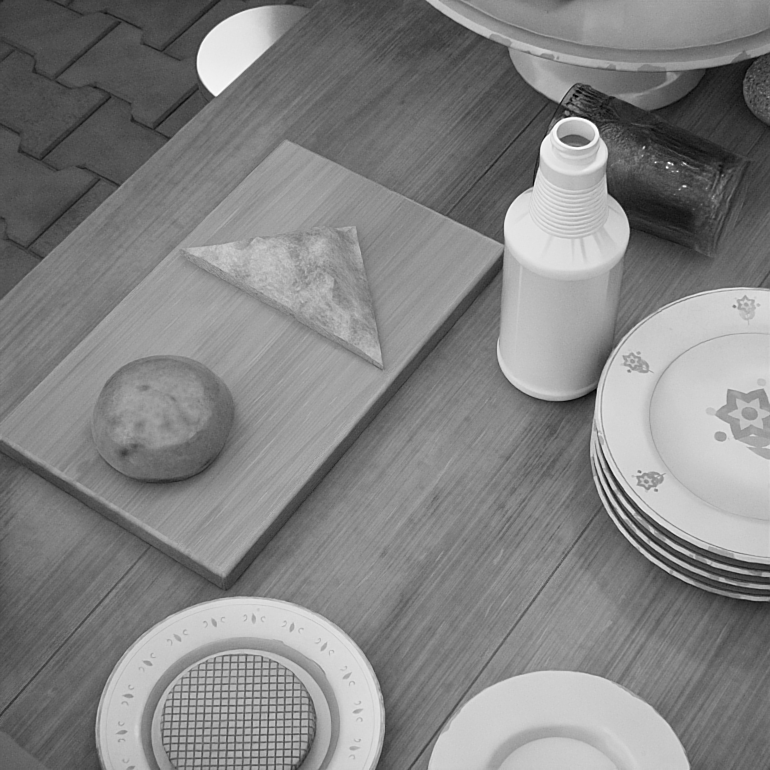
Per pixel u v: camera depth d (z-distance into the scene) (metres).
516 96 1.224
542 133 1.201
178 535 0.983
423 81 1.234
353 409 1.035
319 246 1.070
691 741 0.921
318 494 1.021
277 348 1.064
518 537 1.001
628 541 0.999
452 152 1.190
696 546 0.944
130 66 2.605
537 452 1.037
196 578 0.986
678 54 1.049
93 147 2.501
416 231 1.122
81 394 1.044
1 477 1.030
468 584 0.983
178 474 0.991
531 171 1.179
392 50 1.255
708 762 0.914
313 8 1.284
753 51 1.050
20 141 2.510
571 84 1.208
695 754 0.917
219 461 1.013
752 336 1.026
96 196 2.441
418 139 1.198
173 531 0.984
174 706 0.909
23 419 1.033
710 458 0.977
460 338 1.091
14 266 2.362
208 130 1.206
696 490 0.964
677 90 1.214
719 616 0.968
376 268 1.103
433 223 1.126
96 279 1.124
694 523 0.939
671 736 0.861
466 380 1.071
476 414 1.055
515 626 0.965
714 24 1.066
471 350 1.085
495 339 1.090
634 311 1.103
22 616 0.972
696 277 1.120
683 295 1.111
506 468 1.031
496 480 1.025
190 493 1.000
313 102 1.222
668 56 1.047
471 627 0.966
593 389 1.053
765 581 0.944
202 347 1.065
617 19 1.068
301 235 1.074
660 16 1.070
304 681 0.939
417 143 1.196
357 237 1.111
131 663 0.936
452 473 1.029
